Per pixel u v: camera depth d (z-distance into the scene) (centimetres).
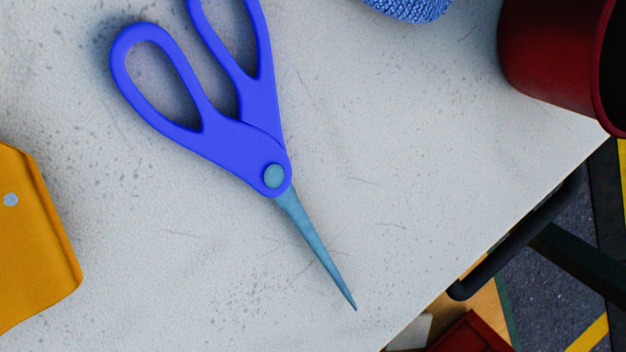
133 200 25.2
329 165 29.3
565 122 36.3
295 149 28.1
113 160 24.3
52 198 23.7
